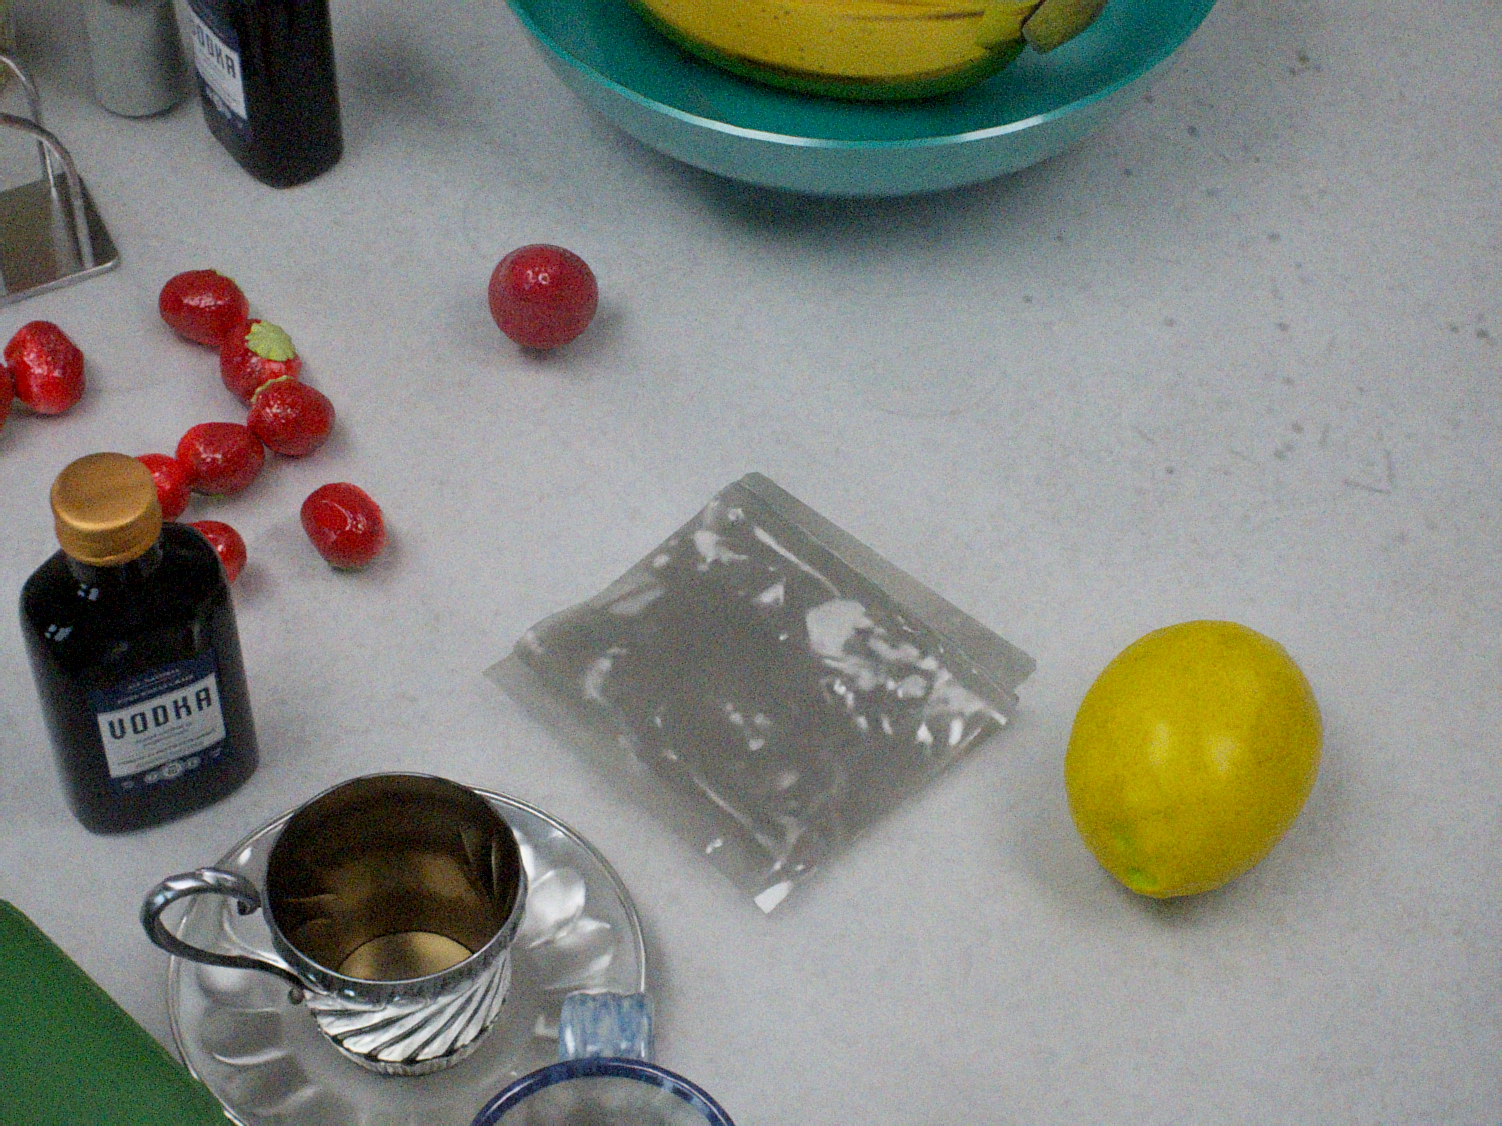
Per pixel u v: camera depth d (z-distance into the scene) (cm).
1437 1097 106.8
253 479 121.2
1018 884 111.8
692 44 132.3
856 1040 108.1
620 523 121.3
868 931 110.7
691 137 122.8
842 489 122.4
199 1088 98.9
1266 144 133.5
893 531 121.2
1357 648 118.0
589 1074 92.4
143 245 129.9
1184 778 106.7
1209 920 111.0
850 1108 106.6
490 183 132.0
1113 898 111.5
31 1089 98.1
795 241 130.0
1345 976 109.6
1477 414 124.8
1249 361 126.3
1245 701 107.8
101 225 130.0
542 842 111.3
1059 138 123.9
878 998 109.1
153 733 109.4
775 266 129.2
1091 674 117.2
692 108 132.7
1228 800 106.8
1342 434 124.1
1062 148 125.1
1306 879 112.0
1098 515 121.7
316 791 114.0
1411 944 110.4
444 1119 105.9
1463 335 127.2
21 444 123.6
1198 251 129.8
